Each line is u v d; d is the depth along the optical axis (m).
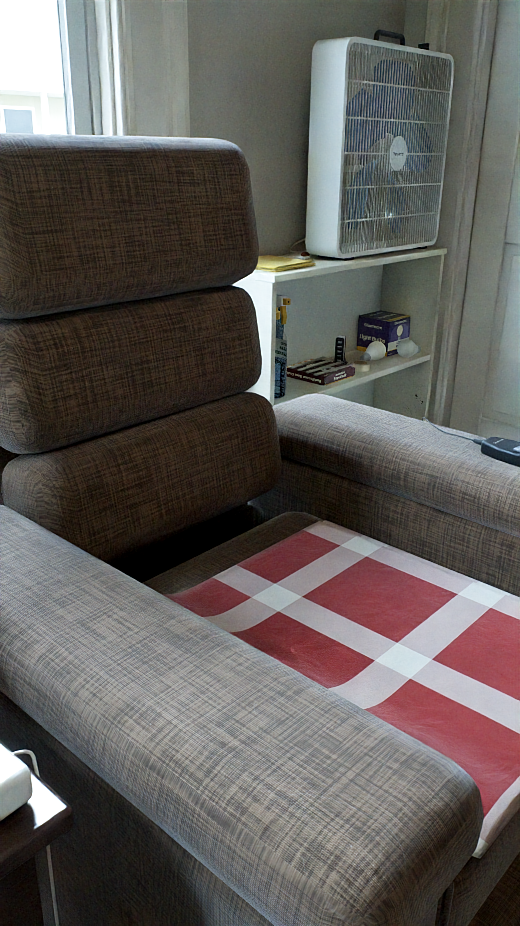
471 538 1.125
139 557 1.229
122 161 0.991
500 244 2.316
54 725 0.663
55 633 0.711
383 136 2.013
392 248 2.184
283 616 0.982
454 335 2.478
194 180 1.079
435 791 0.546
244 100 1.908
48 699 0.666
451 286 2.413
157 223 1.038
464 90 2.214
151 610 0.749
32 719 0.731
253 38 1.875
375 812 0.525
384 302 2.537
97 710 0.630
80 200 0.948
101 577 0.805
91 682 0.653
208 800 0.547
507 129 2.207
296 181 2.130
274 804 0.532
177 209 1.062
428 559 1.189
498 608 1.007
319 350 2.369
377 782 0.550
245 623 0.964
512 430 2.461
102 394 1.027
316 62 1.877
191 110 1.794
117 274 1.002
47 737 0.715
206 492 1.164
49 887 0.815
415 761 0.569
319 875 0.488
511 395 2.434
